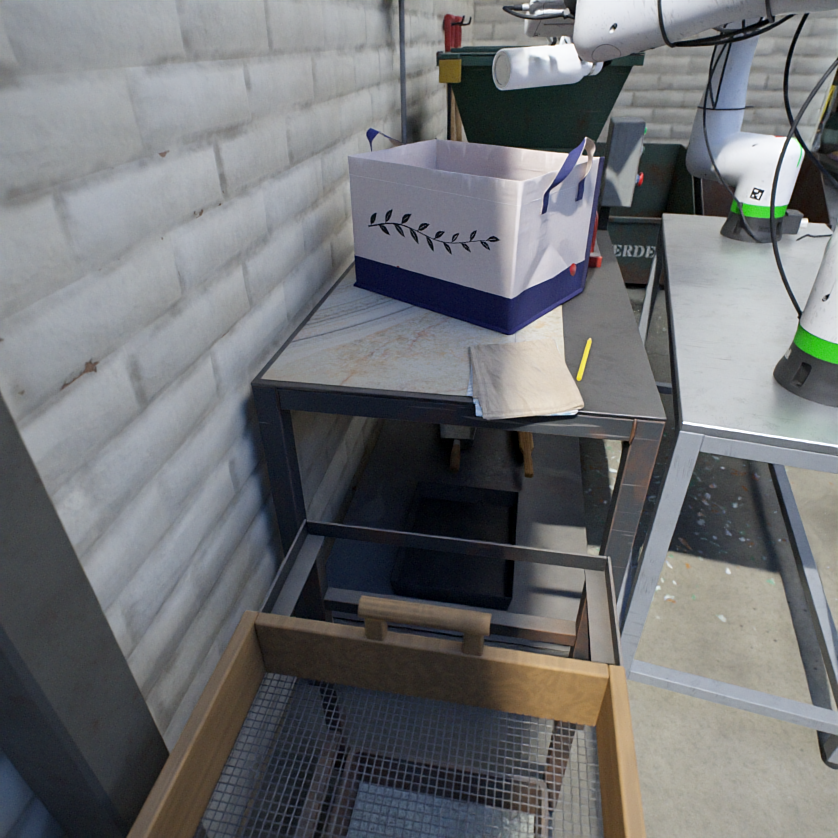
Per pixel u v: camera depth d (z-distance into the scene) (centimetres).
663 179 361.8
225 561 91.2
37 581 41.0
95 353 58.9
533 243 96.8
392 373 89.8
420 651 59.7
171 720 80.9
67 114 52.7
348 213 137.8
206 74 74.2
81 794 50.7
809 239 161.4
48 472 54.3
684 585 153.7
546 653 114.9
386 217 108.1
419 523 144.8
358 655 62.0
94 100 55.7
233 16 78.9
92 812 52.6
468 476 160.7
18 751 48.0
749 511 177.2
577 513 148.0
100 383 60.1
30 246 50.1
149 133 64.6
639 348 96.5
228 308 84.8
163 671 77.8
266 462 96.4
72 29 52.3
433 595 124.2
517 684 59.8
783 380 94.2
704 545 165.6
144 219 64.6
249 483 98.3
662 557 100.5
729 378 96.9
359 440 168.2
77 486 58.6
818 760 116.5
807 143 340.8
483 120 181.3
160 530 73.0
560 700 60.0
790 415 87.4
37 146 49.8
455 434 177.4
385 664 62.0
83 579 45.6
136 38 60.6
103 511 62.9
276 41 92.4
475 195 93.7
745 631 141.7
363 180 107.8
